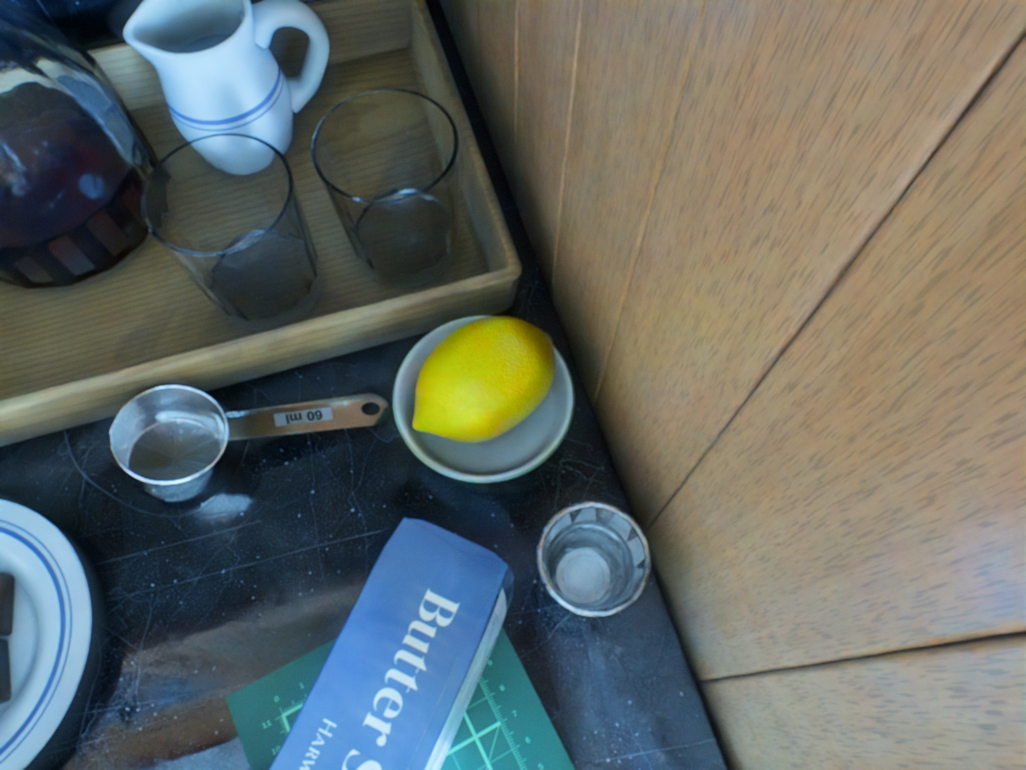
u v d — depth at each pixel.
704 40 0.189
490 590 0.274
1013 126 0.108
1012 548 0.132
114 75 0.482
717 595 0.301
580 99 0.300
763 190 0.181
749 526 0.248
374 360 0.431
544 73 0.341
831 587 0.203
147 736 0.352
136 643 0.369
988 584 0.140
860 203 0.147
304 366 0.430
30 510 0.378
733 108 0.185
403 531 0.283
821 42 0.145
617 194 0.287
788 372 0.194
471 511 0.395
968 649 0.152
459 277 0.446
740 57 0.175
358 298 0.441
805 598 0.221
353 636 0.268
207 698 0.359
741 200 0.193
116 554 0.387
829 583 0.203
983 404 0.129
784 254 0.180
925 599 0.161
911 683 0.176
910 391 0.147
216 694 0.359
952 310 0.130
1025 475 0.124
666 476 0.325
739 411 0.232
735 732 0.328
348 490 0.400
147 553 0.387
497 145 0.498
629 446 0.374
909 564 0.164
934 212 0.128
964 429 0.135
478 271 0.447
